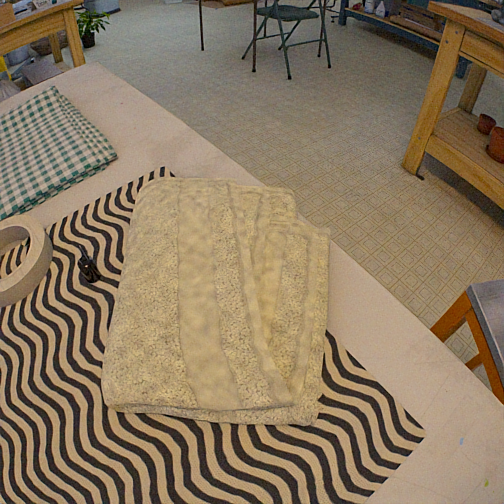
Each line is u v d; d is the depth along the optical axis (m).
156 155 0.439
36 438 0.225
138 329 0.253
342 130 1.794
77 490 0.204
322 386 0.263
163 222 0.324
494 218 1.428
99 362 0.270
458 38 0.987
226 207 0.333
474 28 0.873
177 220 0.322
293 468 0.224
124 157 0.438
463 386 0.257
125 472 0.217
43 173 0.406
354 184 1.516
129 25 3.346
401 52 2.847
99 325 0.291
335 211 1.408
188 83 2.144
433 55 2.950
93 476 0.213
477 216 1.429
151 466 0.222
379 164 1.618
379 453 0.228
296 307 0.282
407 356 0.277
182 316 0.264
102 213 0.374
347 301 0.311
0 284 0.285
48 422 0.235
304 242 0.328
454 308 0.423
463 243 1.323
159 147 0.450
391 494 0.208
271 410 0.233
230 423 0.245
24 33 1.183
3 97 1.407
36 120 0.499
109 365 0.236
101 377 0.242
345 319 0.300
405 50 2.914
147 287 0.278
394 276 1.218
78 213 0.374
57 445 0.224
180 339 0.252
